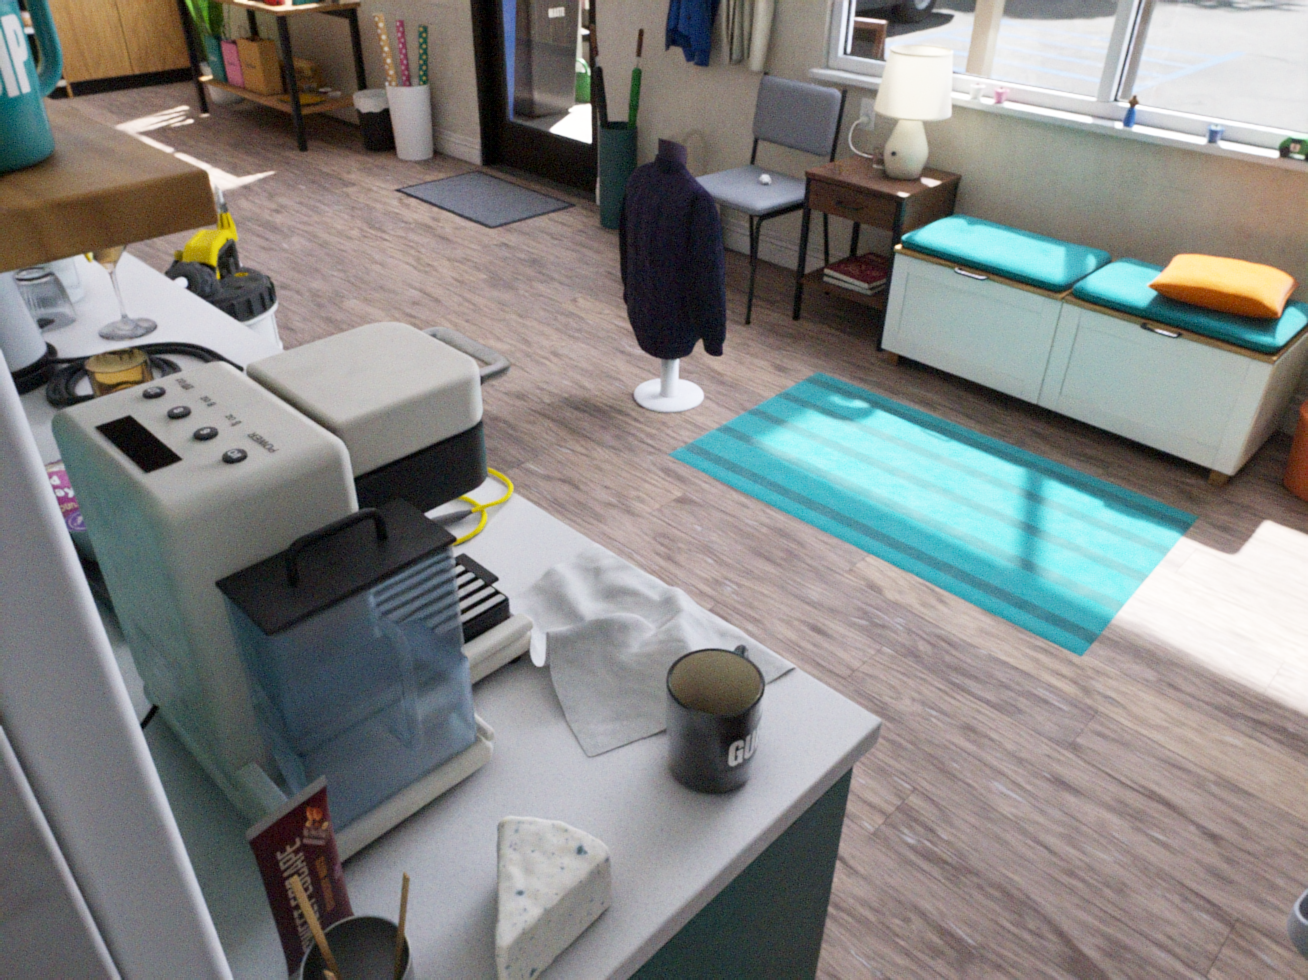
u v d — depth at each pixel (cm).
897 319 350.4
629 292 321.0
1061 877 184.5
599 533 272.6
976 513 282.9
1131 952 172.2
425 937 73.8
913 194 342.7
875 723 92.4
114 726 12.5
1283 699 223.9
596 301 407.3
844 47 390.2
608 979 71.9
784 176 398.4
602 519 278.2
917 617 245.4
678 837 81.6
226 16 710.8
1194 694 224.7
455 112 568.1
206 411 76.0
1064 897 181.0
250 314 251.4
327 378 81.1
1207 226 318.5
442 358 84.5
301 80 618.2
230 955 72.4
